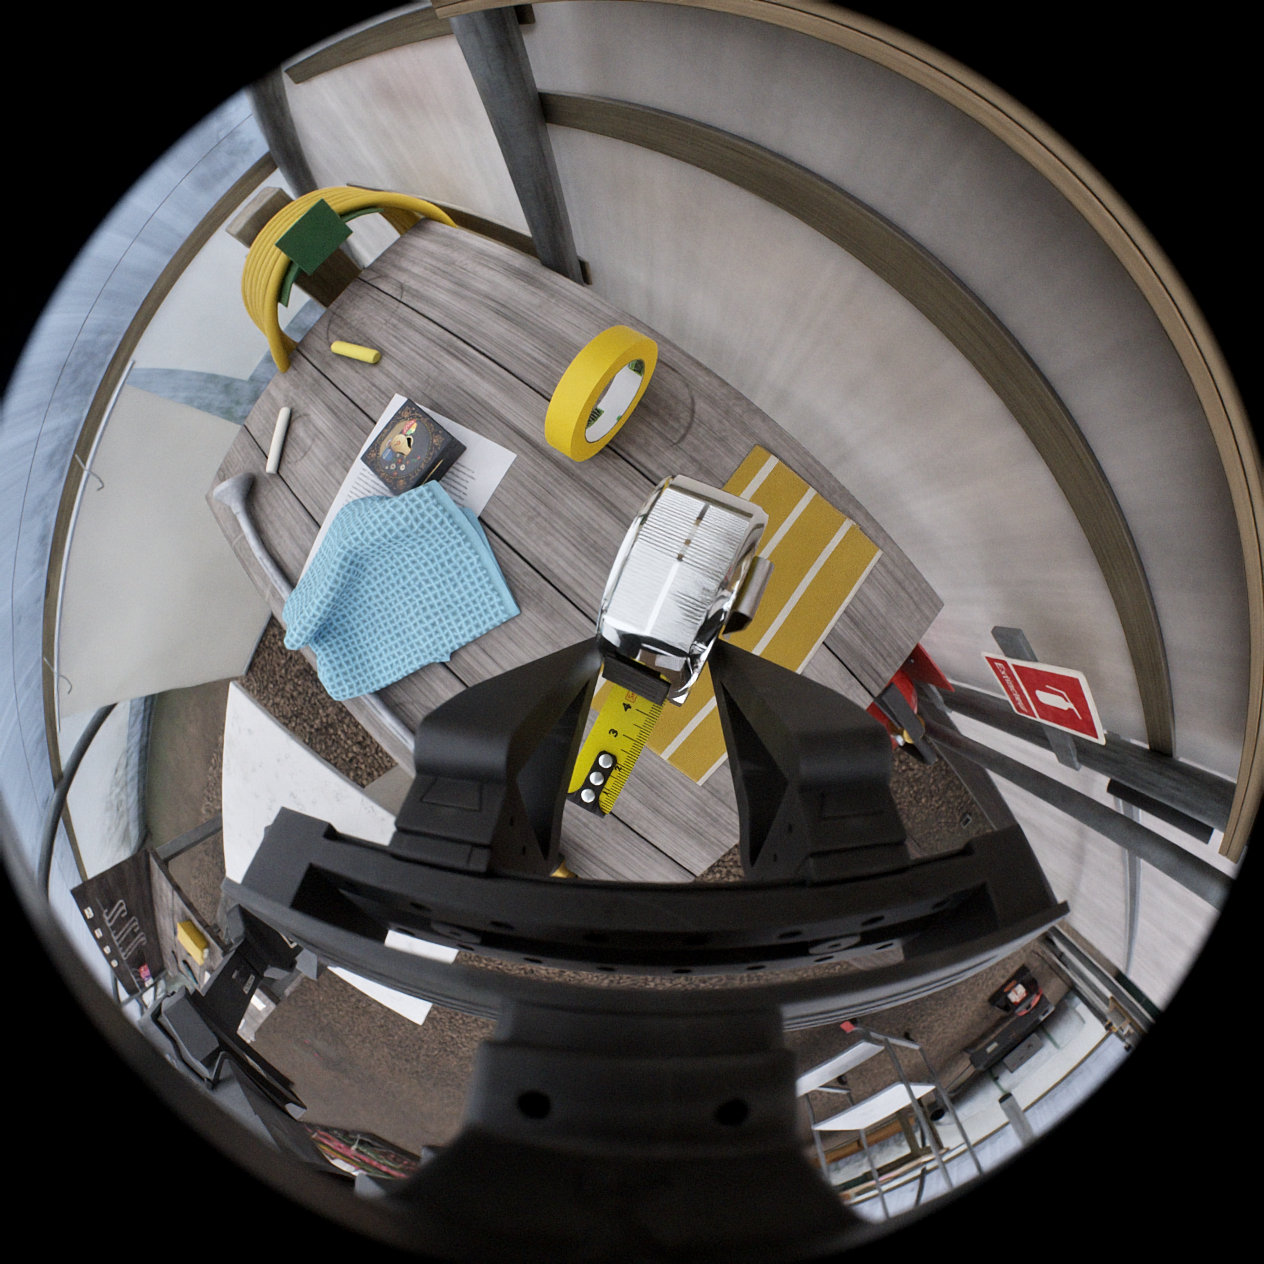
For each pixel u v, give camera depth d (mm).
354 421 373
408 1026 1476
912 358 216
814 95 68
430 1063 1513
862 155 94
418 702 391
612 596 109
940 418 241
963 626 448
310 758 403
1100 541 158
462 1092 1539
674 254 288
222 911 1134
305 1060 1730
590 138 177
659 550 101
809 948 59
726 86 87
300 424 377
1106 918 452
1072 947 727
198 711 1389
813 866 57
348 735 1323
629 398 334
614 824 389
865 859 56
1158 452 76
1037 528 225
